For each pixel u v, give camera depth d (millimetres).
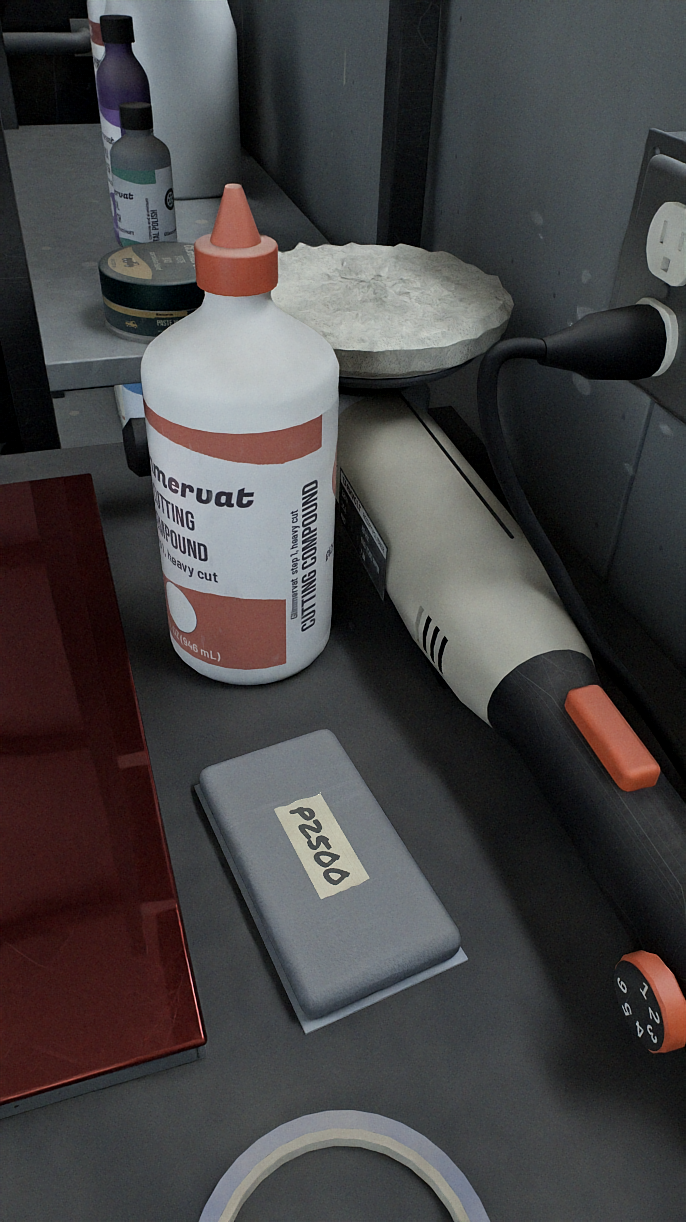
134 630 504
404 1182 294
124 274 741
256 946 358
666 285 377
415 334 493
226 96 1051
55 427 758
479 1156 301
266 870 367
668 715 466
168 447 392
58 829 381
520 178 611
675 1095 319
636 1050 331
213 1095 313
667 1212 290
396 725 454
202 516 404
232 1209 281
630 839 326
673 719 464
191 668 482
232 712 457
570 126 544
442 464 491
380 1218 286
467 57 656
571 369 383
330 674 482
